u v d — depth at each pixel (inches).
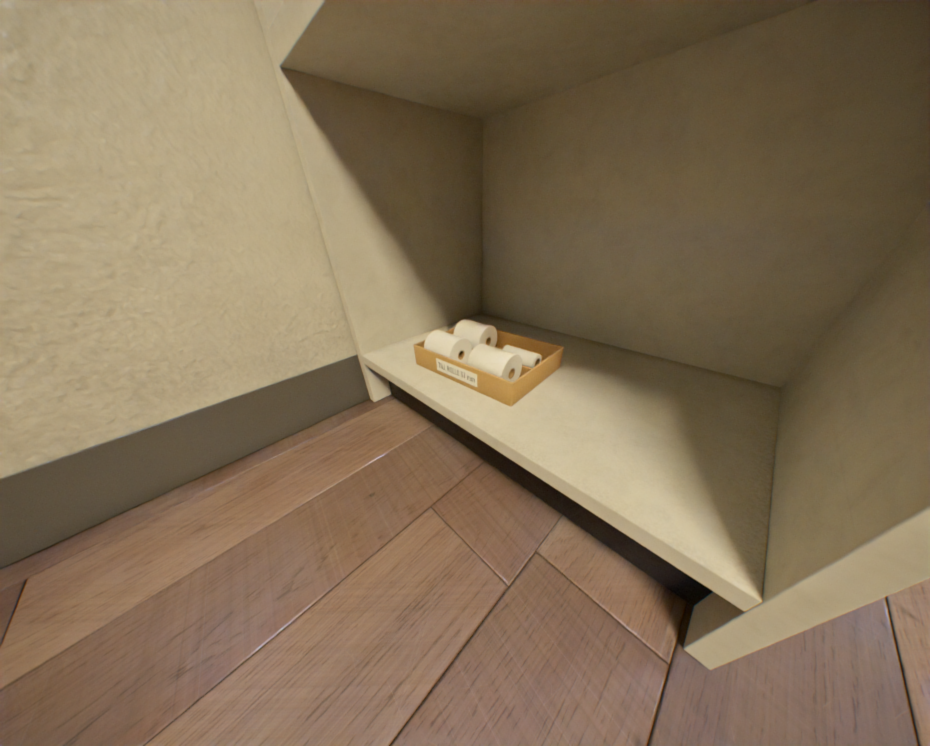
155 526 12.94
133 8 8.83
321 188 13.43
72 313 10.32
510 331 21.15
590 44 10.47
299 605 9.99
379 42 9.73
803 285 11.41
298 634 9.29
